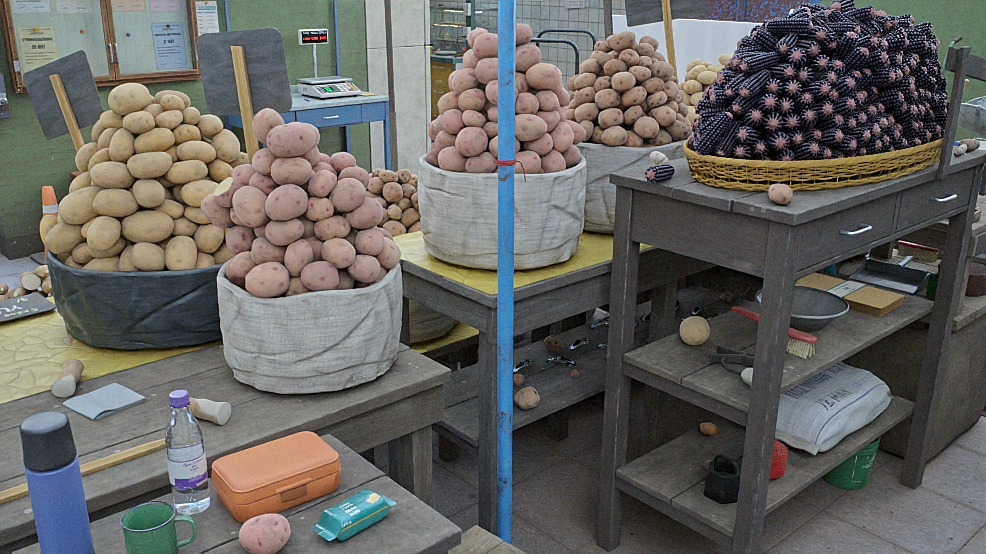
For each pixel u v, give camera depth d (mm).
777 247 2057
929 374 2958
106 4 5354
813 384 2861
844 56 2263
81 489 1376
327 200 1928
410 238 2710
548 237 2372
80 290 2147
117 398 1958
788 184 2235
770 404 2179
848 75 2230
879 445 3326
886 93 2284
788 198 2039
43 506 1339
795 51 2155
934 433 3204
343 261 1902
